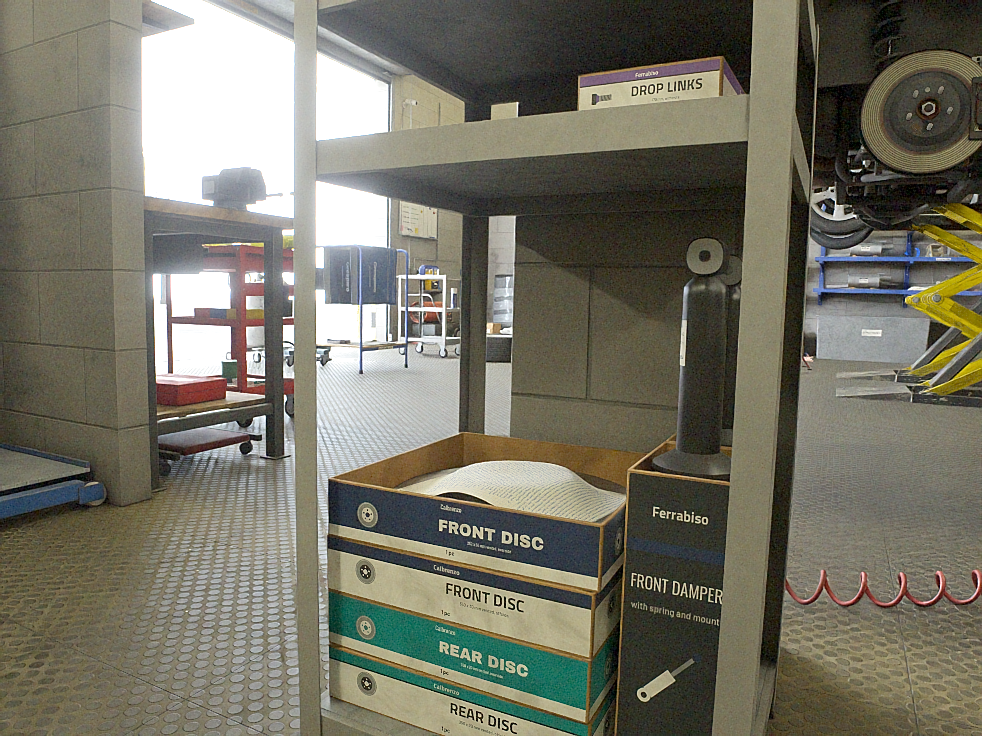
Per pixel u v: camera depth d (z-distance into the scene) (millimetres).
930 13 2103
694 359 747
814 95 919
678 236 1056
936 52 1901
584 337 1140
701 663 708
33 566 1501
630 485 729
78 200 1924
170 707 1004
